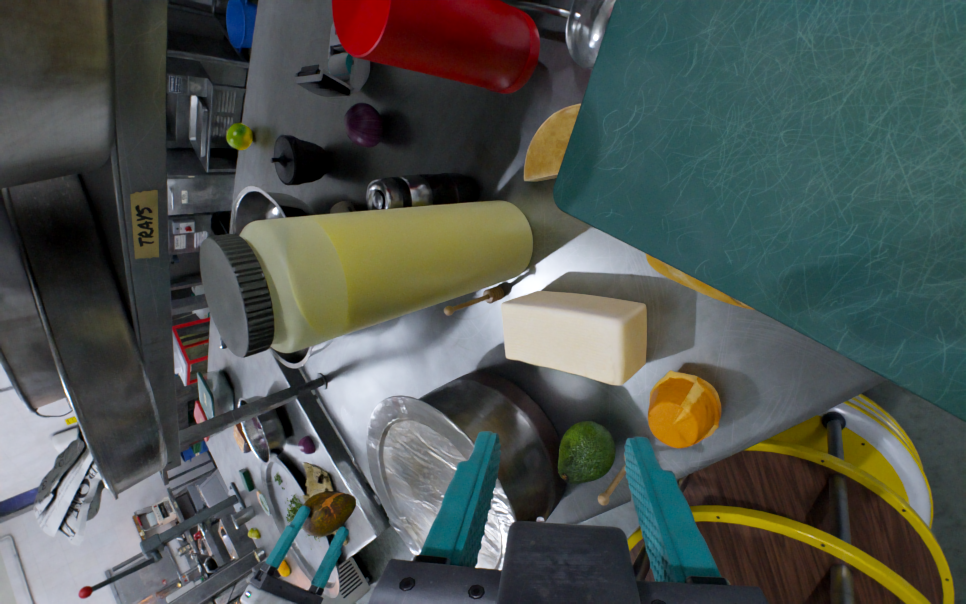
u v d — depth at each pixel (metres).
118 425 0.449
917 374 0.223
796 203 0.243
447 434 0.476
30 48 0.184
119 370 0.437
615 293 0.465
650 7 0.267
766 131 0.244
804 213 0.242
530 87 0.469
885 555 0.680
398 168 0.652
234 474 1.913
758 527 0.601
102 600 5.031
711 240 0.280
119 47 0.255
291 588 0.600
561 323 0.426
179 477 6.367
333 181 0.784
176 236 2.908
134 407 0.458
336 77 0.587
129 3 0.241
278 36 0.790
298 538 1.448
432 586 0.111
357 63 0.606
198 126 2.462
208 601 2.657
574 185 0.337
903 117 0.202
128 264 0.386
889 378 0.233
